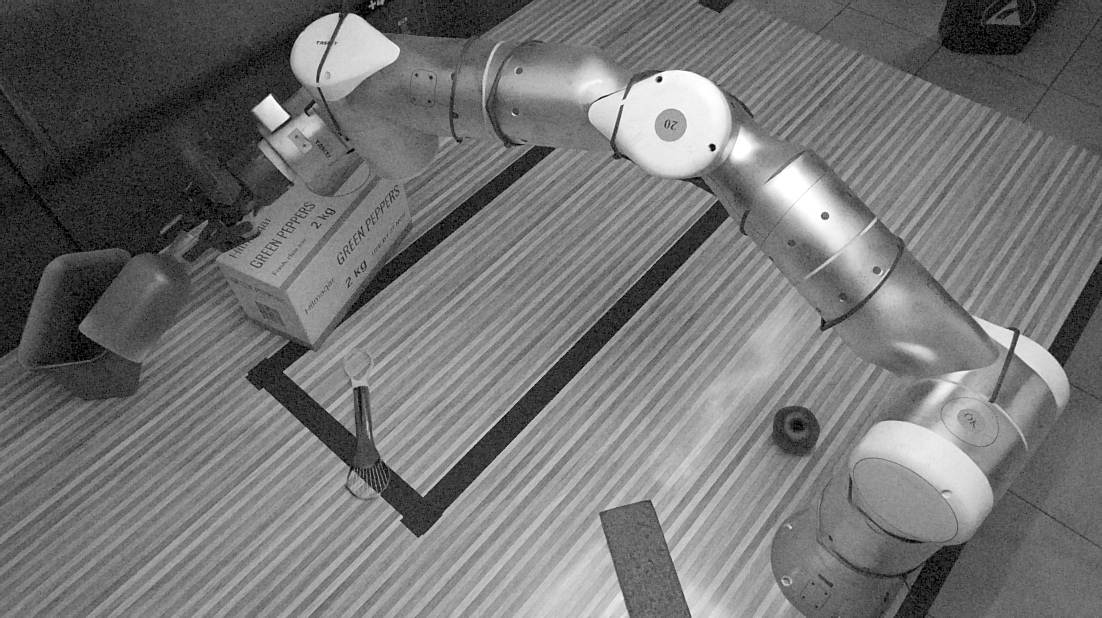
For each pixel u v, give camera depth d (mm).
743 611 981
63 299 1176
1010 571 1733
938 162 1455
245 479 1104
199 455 1129
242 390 1193
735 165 759
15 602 1009
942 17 2884
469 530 1052
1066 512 1811
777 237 741
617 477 1093
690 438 1126
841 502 812
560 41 1709
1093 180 1418
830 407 1151
